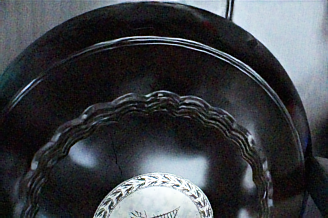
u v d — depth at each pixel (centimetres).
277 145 10.7
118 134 8.7
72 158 8.5
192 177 8.9
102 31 10.2
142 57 9.6
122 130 8.7
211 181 9.2
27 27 18.1
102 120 8.8
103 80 9.1
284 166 10.8
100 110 8.9
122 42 9.9
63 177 8.5
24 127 8.9
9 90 9.6
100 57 9.5
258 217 10.1
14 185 8.7
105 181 8.4
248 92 10.5
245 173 9.7
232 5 20.8
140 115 9.0
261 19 21.2
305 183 12.1
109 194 8.4
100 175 8.4
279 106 11.2
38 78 9.5
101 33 10.1
